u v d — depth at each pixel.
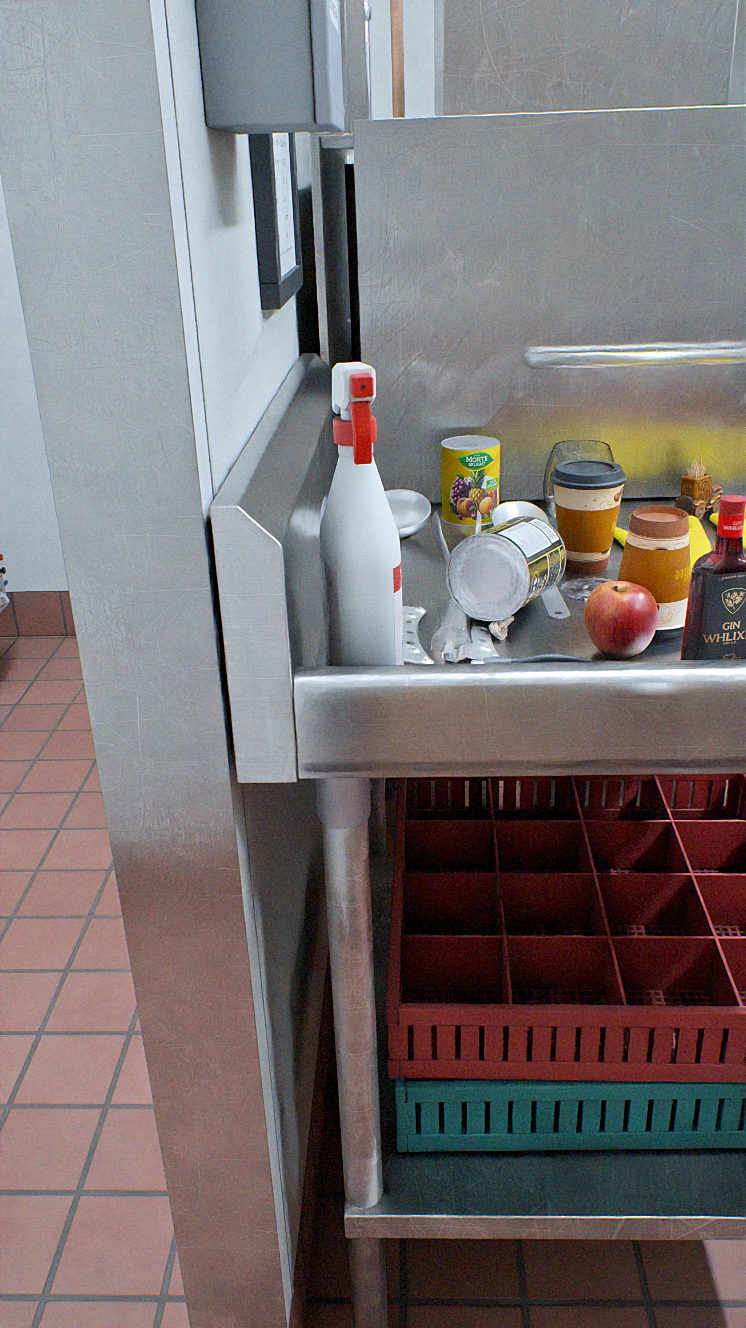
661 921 1.335
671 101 1.330
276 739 0.830
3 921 2.040
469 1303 1.323
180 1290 1.351
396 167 1.291
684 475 1.369
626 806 1.547
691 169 1.282
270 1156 1.034
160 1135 1.004
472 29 1.303
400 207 1.309
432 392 1.404
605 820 1.417
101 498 0.740
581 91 1.328
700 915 1.256
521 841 1.436
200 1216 1.050
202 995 0.929
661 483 1.446
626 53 1.309
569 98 1.332
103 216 0.662
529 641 1.036
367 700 0.813
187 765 0.830
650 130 1.265
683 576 1.010
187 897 0.884
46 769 2.565
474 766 0.835
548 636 1.045
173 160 0.678
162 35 0.653
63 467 0.731
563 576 1.197
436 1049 1.160
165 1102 0.985
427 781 1.545
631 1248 1.383
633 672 0.808
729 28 1.295
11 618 3.300
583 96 1.330
